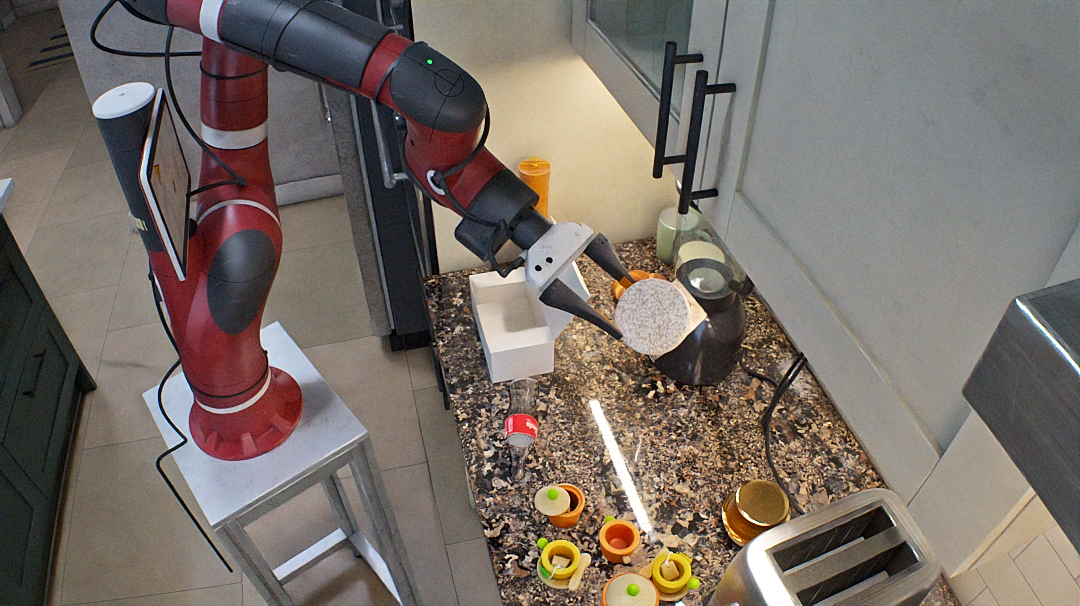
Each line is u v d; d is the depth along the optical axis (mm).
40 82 4496
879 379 540
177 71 2644
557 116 1272
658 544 994
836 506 822
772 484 984
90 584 1783
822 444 1121
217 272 931
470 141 795
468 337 1303
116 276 2823
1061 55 322
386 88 726
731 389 1212
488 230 850
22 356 1835
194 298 945
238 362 1011
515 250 1452
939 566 751
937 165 444
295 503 2046
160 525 1956
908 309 503
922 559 758
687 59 729
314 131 3018
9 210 3232
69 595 1748
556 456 1111
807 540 795
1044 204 359
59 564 1819
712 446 1123
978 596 854
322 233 3035
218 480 1071
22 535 1622
